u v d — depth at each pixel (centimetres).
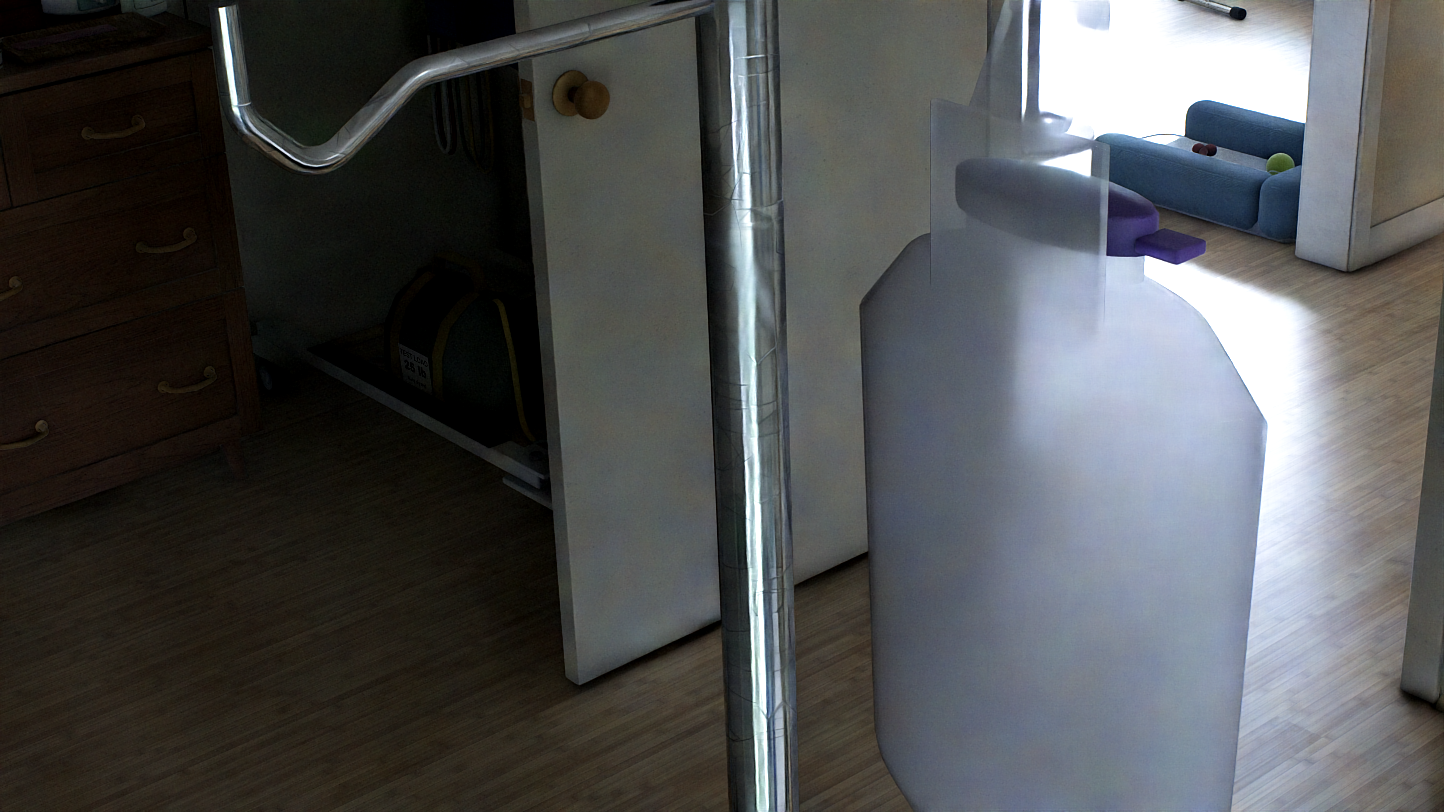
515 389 423.1
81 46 361.8
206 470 415.1
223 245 387.1
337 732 331.4
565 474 324.0
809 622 355.6
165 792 318.7
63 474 380.0
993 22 361.0
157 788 319.7
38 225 363.3
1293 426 414.5
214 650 354.7
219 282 388.9
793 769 57.0
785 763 56.6
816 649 347.9
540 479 372.5
